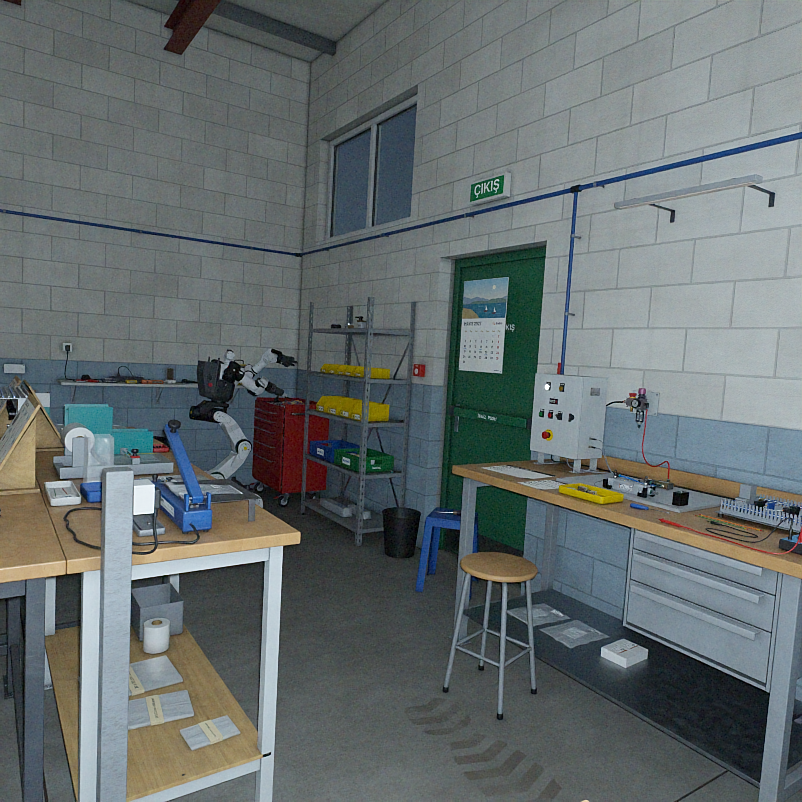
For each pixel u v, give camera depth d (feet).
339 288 18.372
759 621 6.229
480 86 13.193
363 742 7.408
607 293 10.501
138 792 5.414
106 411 8.713
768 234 8.353
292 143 19.952
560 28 11.370
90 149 16.830
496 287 12.746
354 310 17.629
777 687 6.071
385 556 14.255
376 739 7.480
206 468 19.444
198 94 18.224
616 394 10.347
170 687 7.086
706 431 9.060
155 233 17.725
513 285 13.077
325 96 19.155
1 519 5.754
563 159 11.304
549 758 7.308
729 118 8.794
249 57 18.934
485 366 13.018
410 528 14.120
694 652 6.858
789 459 8.129
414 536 14.266
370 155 17.528
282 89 19.598
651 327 9.809
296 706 8.074
